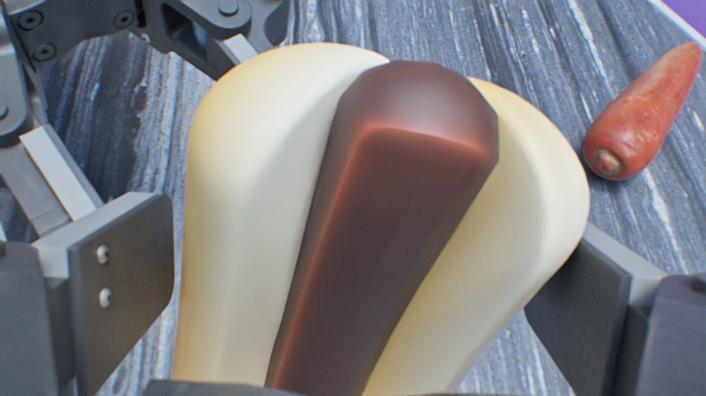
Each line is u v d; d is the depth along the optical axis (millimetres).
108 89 329
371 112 66
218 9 141
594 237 89
